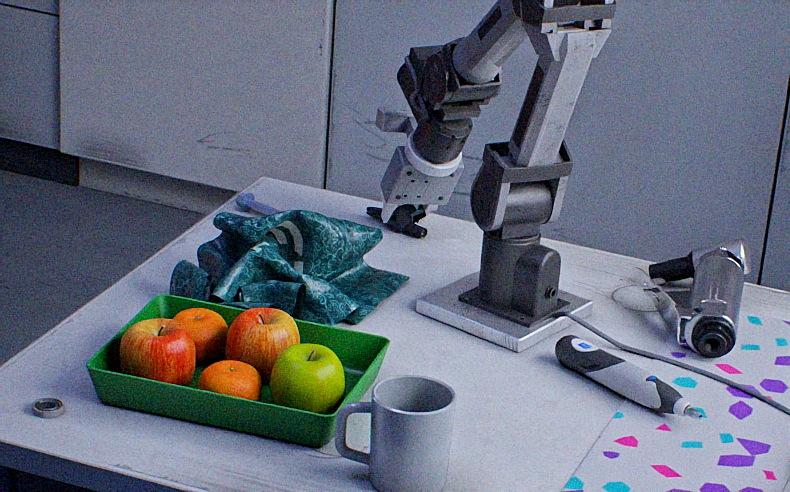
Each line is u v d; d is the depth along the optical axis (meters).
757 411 2.183
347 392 2.135
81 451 1.984
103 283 4.052
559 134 2.201
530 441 2.082
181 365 2.074
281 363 2.048
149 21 4.165
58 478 1.983
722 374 2.254
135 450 1.995
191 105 4.208
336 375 2.053
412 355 2.231
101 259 4.151
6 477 2.047
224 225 2.301
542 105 2.163
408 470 1.939
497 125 4.018
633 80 3.889
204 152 4.241
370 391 2.148
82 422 2.035
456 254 2.483
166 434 2.028
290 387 2.038
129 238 4.255
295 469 1.990
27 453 1.984
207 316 2.161
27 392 2.079
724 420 2.158
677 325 2.291
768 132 3.841
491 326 2.274
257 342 2.102
